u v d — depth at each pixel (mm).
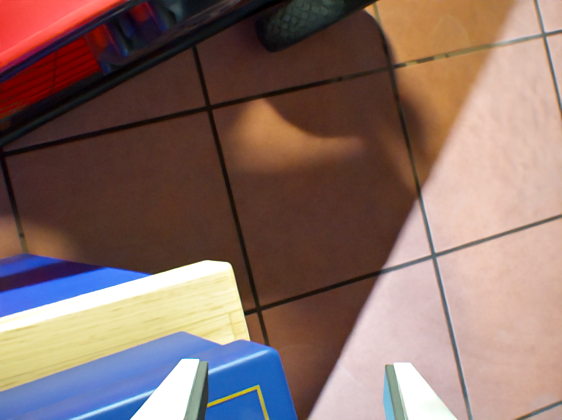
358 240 1498
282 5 1298
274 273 1448
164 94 1398
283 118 1461
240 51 1440
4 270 1047
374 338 1502
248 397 373
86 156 1355
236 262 1427
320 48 1486
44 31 649
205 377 205
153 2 799
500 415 1578
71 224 1345
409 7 1543
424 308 1534
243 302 1429
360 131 1505
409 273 1527
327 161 1484
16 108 1125
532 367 1602
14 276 919
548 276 1619
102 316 478
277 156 1455
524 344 1598
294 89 1469
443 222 1551
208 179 1417
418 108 1542
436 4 1561
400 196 1526
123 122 1375
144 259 1379
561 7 1648
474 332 1565
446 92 1561
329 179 1484
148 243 1382
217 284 500
